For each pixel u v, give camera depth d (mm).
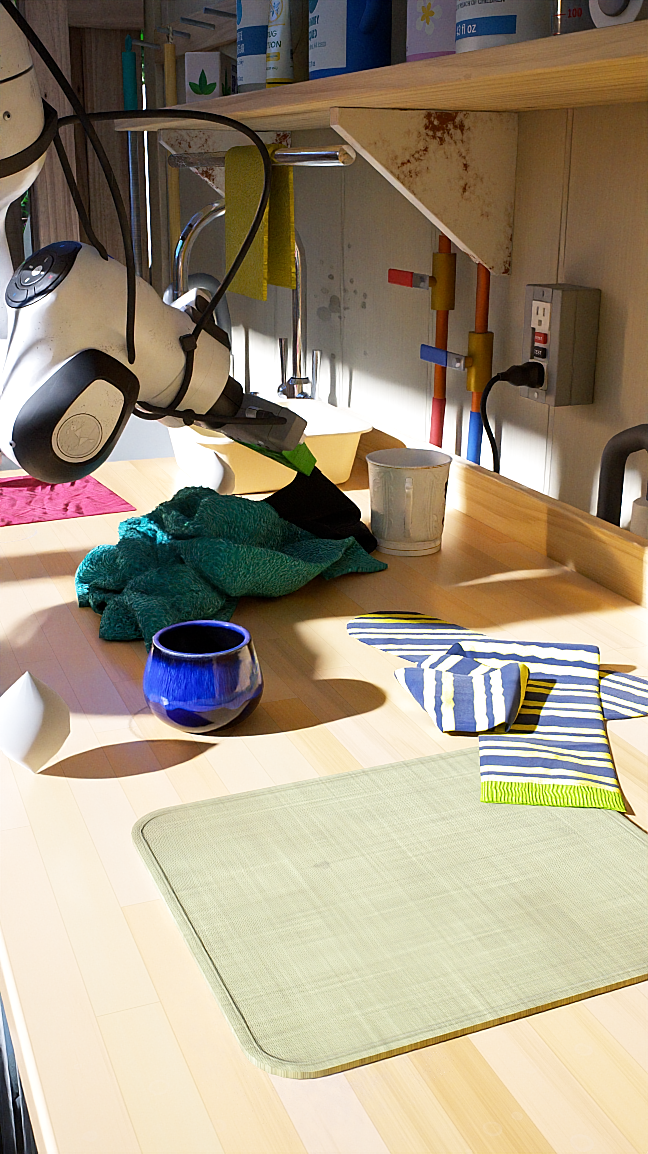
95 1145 455
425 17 1176
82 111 756
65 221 2640
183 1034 515
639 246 1175
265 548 1056
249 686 784
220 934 576
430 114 1307
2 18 784
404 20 1574
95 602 986
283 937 574
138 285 941
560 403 1260
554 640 956
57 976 551
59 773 739
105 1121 467
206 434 1531
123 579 985
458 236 1361
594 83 923
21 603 1030
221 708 773
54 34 2520
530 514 1191
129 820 686
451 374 1565
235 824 674
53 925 589
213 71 1812
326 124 1712
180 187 2624
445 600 1044
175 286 1796
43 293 894
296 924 585
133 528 1045
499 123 1340
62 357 917
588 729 797
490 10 1043
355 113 1275
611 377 1242
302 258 1852
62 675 883
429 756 755
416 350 1651
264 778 734
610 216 1212
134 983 547
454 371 1556
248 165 1553
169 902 601
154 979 550
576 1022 523
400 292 1676
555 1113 472
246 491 1382
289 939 573
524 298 1380
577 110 1243
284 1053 498
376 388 1787
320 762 755
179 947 573
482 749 761
